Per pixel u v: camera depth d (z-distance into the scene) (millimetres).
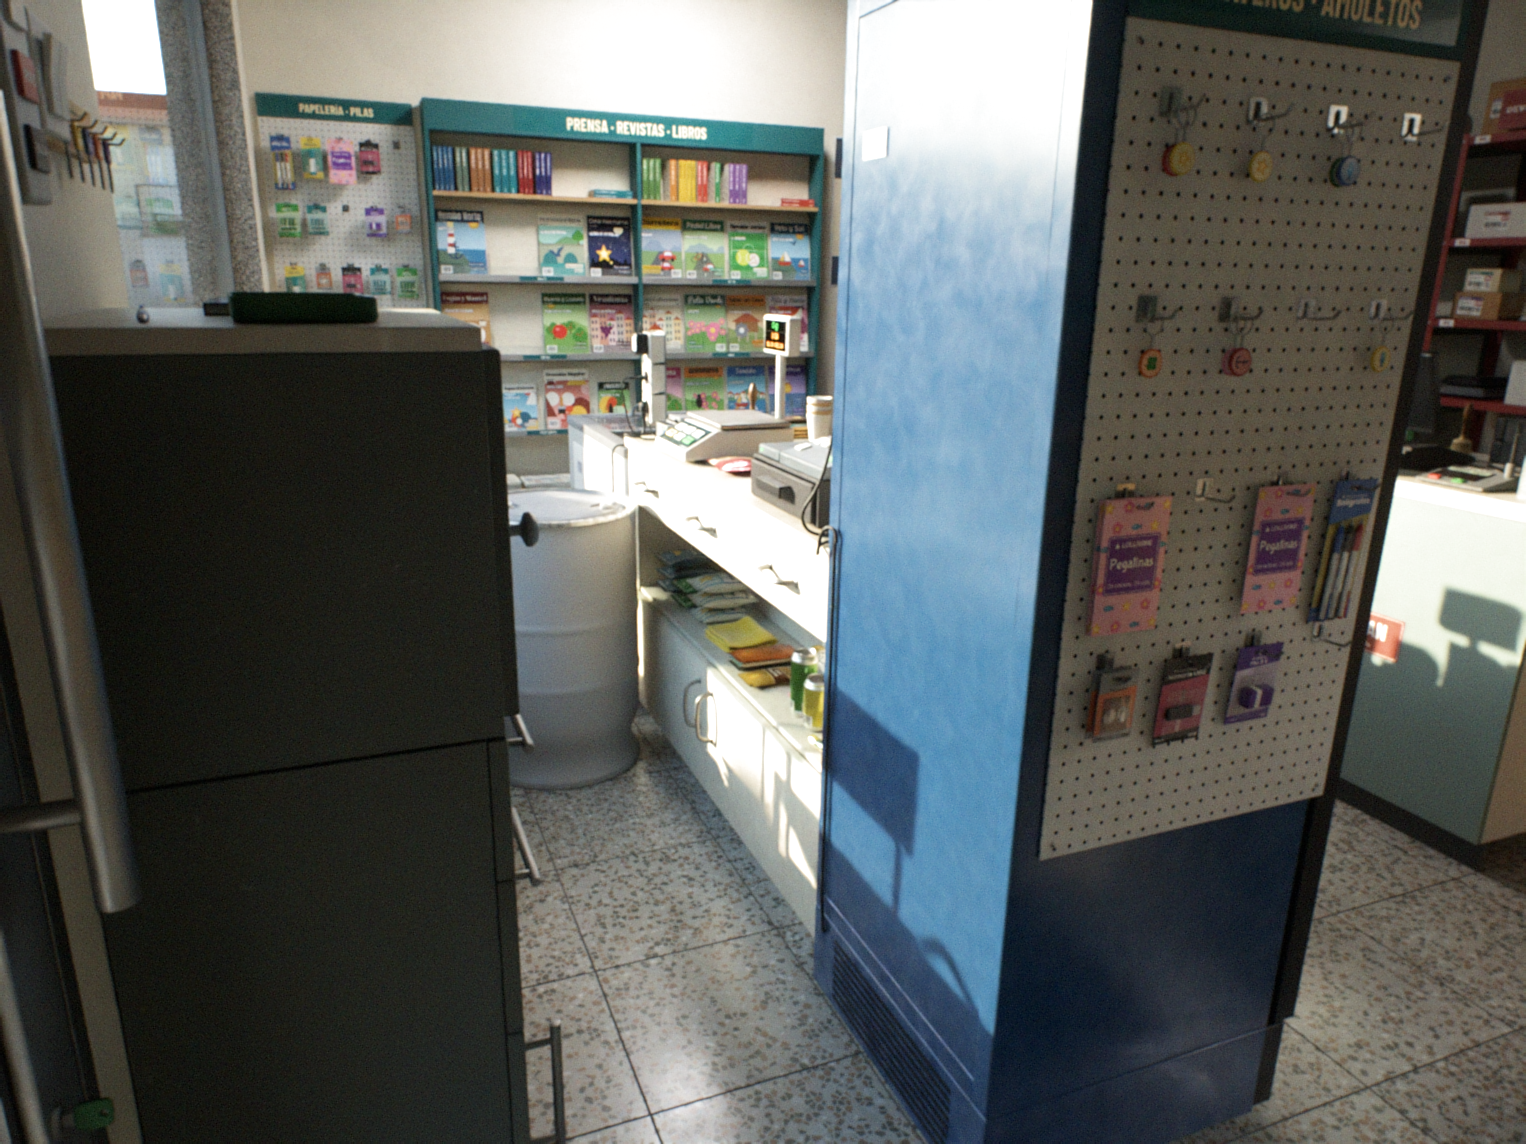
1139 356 1209
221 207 3824
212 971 895
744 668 2499
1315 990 2070
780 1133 1702
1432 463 2730
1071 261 1145
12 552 721
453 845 949
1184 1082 1630
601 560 2707
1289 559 1371
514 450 4895
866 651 1693
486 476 871
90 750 647
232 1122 940
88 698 640
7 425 589
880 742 1677
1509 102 3984
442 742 919
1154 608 1289
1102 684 1284
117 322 807
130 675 808
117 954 861
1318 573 1407
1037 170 1182
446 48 4358
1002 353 1275
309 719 869
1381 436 1400
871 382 1593
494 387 891
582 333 4814
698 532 2522
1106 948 1474
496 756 943
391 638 877
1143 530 1248
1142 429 1240
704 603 2788
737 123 4754
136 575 791
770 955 2148
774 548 2078
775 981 2069
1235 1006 1627
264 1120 951
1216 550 1340
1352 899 2380
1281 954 1652
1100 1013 1507
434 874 950
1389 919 2307
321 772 885
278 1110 954
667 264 4862
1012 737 1327
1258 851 1546
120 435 762
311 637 852
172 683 821
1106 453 1229
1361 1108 1774
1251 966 1615
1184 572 1329
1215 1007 1608
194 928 880
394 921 947
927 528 1479
